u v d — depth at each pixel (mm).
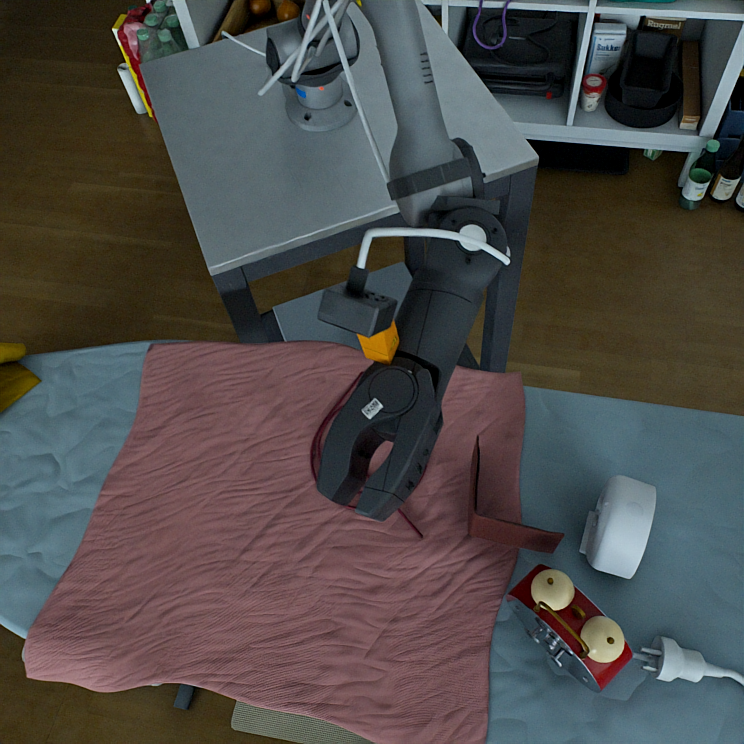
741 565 694
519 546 713
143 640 696
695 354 1822
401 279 1612
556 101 2051
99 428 825
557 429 783
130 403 840
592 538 662
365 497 559
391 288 1601
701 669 624
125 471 792
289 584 714
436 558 715
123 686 677
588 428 781
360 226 937
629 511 633
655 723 629
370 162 971
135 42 2112
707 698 636
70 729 1468
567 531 723
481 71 2011
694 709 632
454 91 1035
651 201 2101
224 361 859
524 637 673
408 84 594
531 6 1721
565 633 600
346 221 918
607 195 2125
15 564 747
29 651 700
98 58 2662
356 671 668
